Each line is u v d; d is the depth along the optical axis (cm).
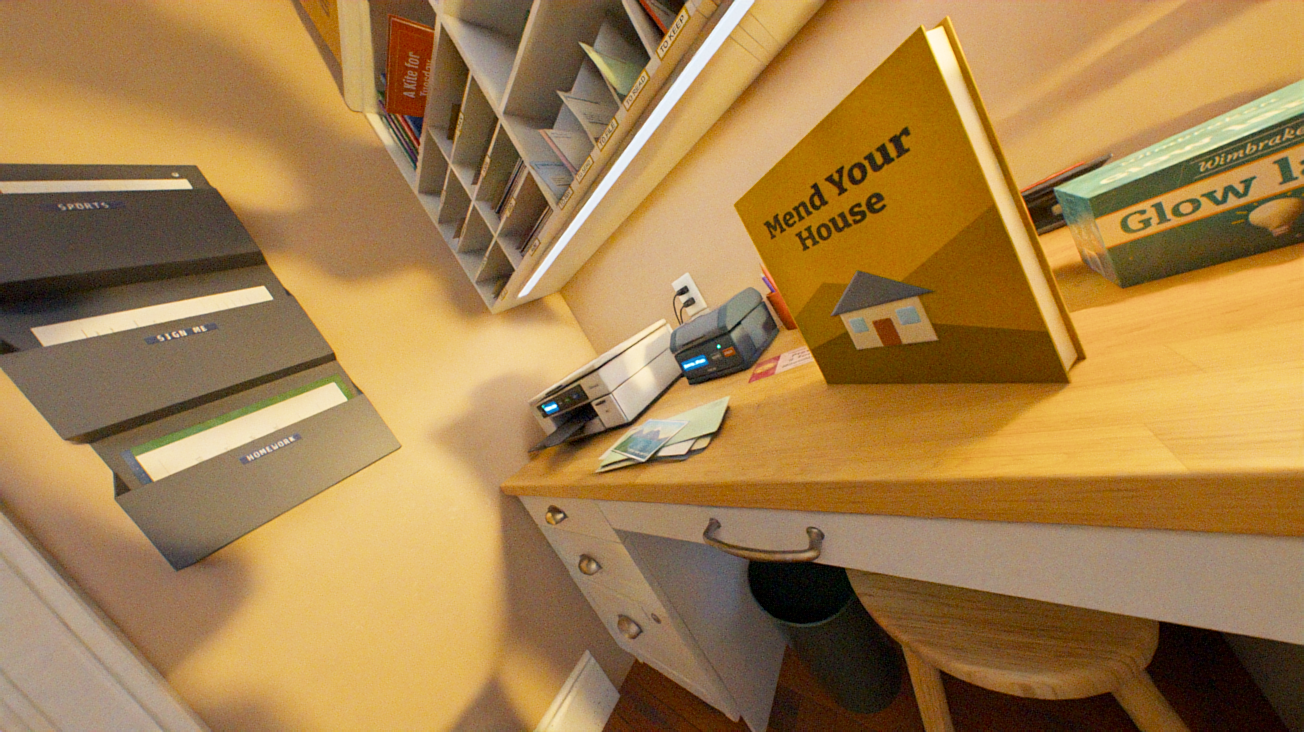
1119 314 23.7
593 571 74.6
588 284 114.4
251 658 57.4
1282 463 12.6
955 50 19.4
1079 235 29.9
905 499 21.8
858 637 60.4
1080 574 19.5
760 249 36.0
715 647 68.3
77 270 53.9
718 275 83.1
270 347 66.0
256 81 82.7
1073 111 42.5
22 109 58.6
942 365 26.6
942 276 23.4
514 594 86.6
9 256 50.3
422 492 80.2
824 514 29.1
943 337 25.4
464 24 64.5
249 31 84.9
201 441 59.7
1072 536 18.9
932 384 28.1
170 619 53.5
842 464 25.4
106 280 57.4
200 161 71.7
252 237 73.6
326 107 91.6
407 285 91.8
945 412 24.4
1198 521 14.2
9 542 46.1
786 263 34.1
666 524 47.4
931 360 27.1
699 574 71.3
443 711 71.2
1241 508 13.4
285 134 83.4
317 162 86.3
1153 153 25.6
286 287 74.9
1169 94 38.3
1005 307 21.4
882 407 29.1
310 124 87.8
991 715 56.3
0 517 46.3
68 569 49.2
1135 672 28.5
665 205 83.3
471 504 86.3
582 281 115.6
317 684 61.2
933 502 20.8
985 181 19.1
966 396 24.7
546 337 116.7
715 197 74.9
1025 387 22.4
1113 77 39.9
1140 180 23.2
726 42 46.6
